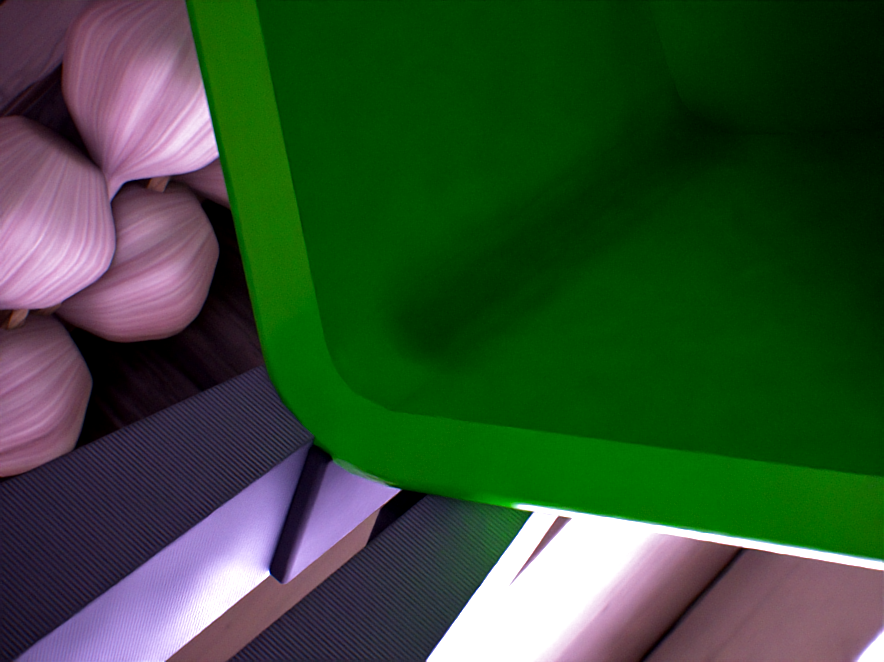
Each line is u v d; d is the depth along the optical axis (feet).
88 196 1.278
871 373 0.416
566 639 1.435
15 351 1.315
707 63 0.579
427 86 0.470
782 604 1.497
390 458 0.446
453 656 0.482
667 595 1.504
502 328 0.477
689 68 0.582
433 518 0.450
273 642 0.411
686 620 1.524
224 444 0.448
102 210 1.296
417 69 0.466
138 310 1.355
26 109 1.382
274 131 0.423
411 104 0.465
